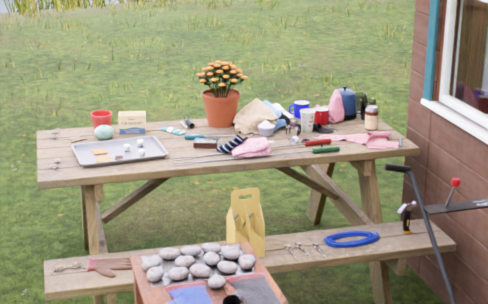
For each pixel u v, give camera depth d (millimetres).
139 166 3639
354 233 3654
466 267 3705
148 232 4724
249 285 2767
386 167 2952
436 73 3864
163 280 2822
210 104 4122
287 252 3508
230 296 2582
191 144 3925
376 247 3552
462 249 3728
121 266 3370
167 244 4573
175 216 4938
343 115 4242
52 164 3667
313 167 4607
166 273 2870
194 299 2680
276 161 3712
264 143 3740
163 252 2956
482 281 3573
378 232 3697
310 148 3865
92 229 3582
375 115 4085
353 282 4151
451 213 3805
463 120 3617
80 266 3390
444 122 3801
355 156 3802
